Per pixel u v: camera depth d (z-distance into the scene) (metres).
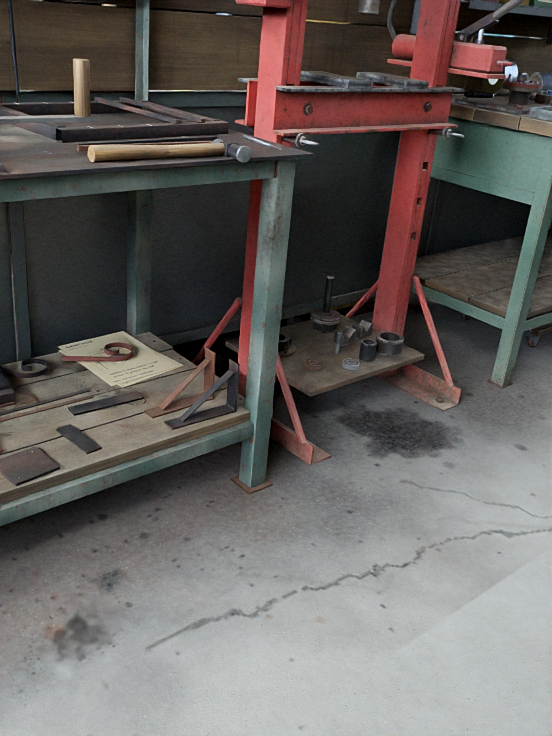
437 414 2.427
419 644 1.537
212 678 1.415
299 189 2.591
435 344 2.497
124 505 1.862
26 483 1.539
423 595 1.667
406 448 2.222
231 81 2.215
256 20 2.191
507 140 2.421
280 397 2.438
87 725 1.303
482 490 2.058
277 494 1.959
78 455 1.646
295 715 1.358
